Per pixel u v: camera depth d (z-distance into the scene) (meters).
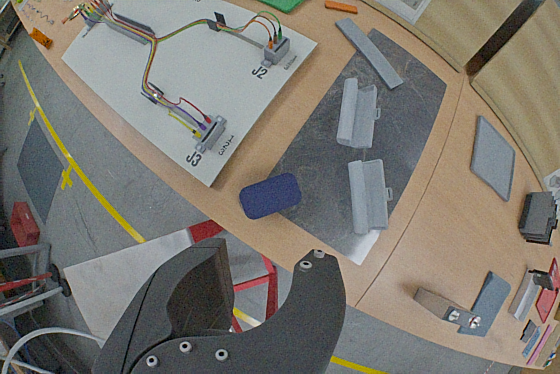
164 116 0.299
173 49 0.311
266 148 0.317
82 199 1.111
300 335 0.058
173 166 0.309
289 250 0.304
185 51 0.311
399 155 0.322
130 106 0.299
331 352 0.052
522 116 0.297
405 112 0.329
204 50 0.312
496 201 0.326
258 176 0.313
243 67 0.311
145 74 0.303
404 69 0.338
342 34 0.341
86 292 0.267
